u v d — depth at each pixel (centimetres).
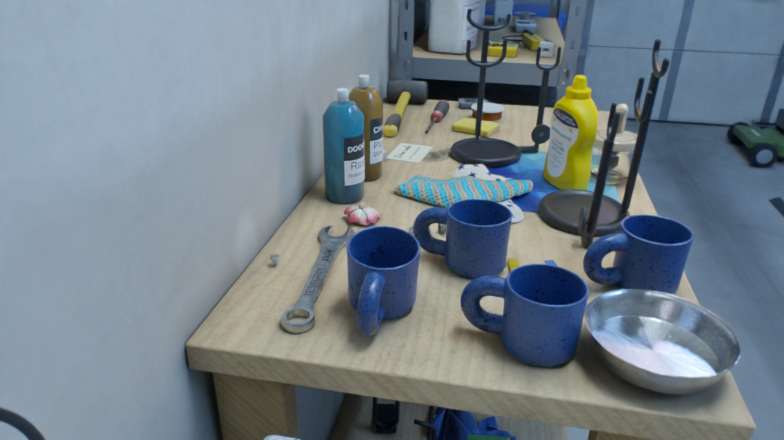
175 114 59.1
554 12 229.1
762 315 227.6
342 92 91.7
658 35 426.3
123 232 52.7
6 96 38.9
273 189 87.1
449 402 61.4
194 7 60.5
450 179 105.8
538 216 94.9
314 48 98.9
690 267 259.0
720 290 242.9
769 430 175.3
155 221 57.5
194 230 65.2
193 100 62.2
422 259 82.2
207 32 63.6
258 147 80.2
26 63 40.2
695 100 440.8
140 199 54.7
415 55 159.6
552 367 62.5
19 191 40.7
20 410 42.8
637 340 64.8
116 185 51.0
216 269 71.5
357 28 124.9
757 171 363.1
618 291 68.2
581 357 64.0
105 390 52.4
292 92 90.8
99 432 52.2
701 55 426.7
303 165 99.4
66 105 44.3
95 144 47.9
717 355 62.4
